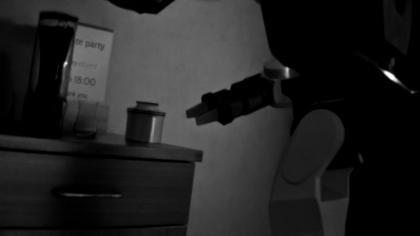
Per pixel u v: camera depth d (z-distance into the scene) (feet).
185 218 4.372
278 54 3.023
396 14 2.831
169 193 4.234
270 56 7.131
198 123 4.150
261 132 7.141
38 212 3.455
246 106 4.317
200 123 4.160
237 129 6.825
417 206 7.258
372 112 2.728
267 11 3.020
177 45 6.044
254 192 7.159
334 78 2.876
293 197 2.918
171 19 5.949
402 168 7.534
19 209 3.352
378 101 2.710
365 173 8.032
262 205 7.299
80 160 3.658
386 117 2.677
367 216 7.912
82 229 3.710
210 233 6.671
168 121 6.059
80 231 3.698
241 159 6.926
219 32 6.464
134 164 3.979
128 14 5.553
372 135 2.755
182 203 4.336
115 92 5.542
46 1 4.879
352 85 2.808
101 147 3.735
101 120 4.784
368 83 2.752
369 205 7.909
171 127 6.096
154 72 5.862
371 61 3.101
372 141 2.764
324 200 2.937
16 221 3.340
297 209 2.928
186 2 6.071
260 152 7.165
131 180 3.973
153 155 4.057
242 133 6.894
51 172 3.506
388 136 2.697
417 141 2.618
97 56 4.750
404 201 7.441
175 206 4.288
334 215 3.020
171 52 5.996
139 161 4.008
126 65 5.603
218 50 6.480
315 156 2.825
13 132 3.486
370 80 2.745
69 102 4.527
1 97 4.664
